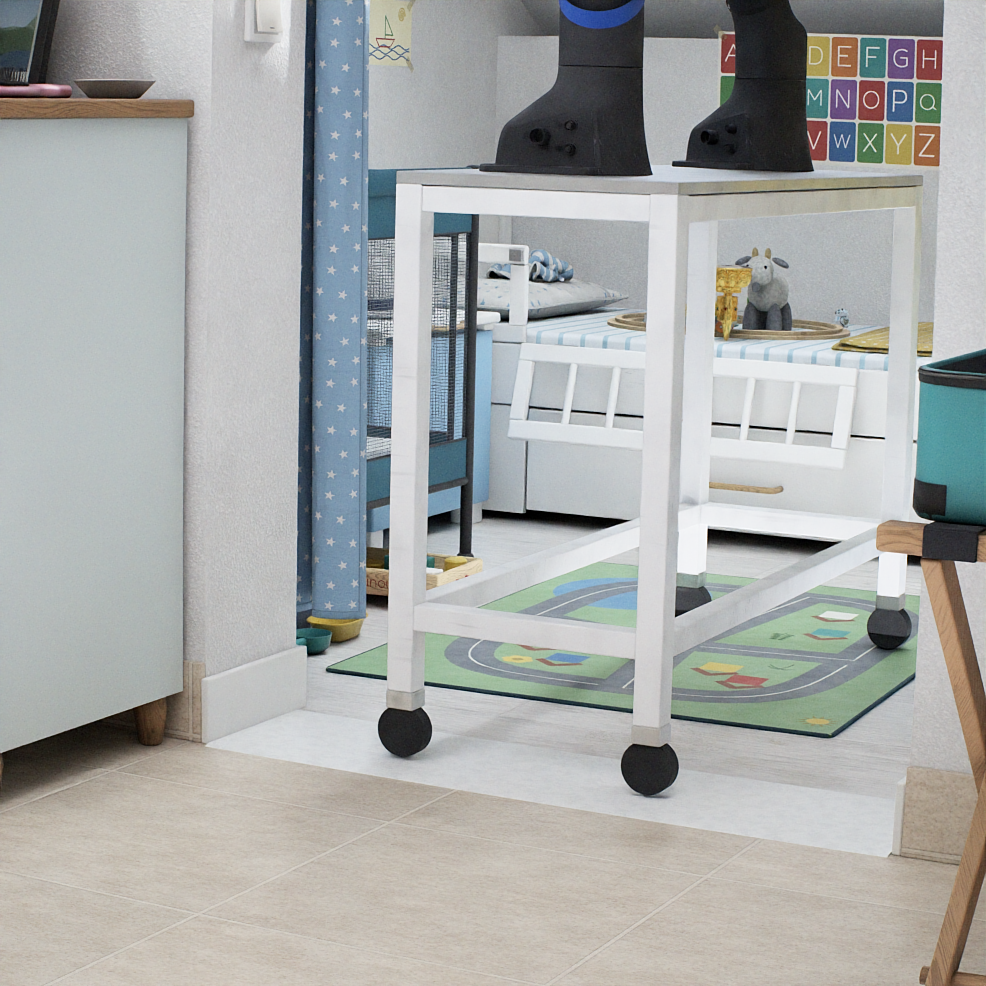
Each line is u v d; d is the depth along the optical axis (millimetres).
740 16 3662
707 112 5590
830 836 2900
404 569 3165
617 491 4969
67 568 3019
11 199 2848
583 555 3636
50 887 2647
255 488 3342
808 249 5520
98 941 2479
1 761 2946
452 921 2580
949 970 2215
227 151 3200
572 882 2721
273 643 3421
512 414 4976
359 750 3254
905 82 5357
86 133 2964
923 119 5349
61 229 2940
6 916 2543
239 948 2475
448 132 5642
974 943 2524
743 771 3199
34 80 3141
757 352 4818
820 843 2874
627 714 3494
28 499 2935
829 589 4414
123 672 3147
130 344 3093
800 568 3487
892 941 2531
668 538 2996
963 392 2099
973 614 2763
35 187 2886
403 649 3182
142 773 3120
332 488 3474
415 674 3191
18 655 2945
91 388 3028
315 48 3389
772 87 3662
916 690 2808
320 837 2869
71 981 2359
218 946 2479
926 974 2234
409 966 2437
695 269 3982
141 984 2359
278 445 3384
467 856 2810
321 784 3096
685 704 3534
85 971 2389
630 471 4950
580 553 3626
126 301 3076
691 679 3692
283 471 3402
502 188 3048
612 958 2473
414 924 2567
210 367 3216
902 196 3734
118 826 2885
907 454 3866
